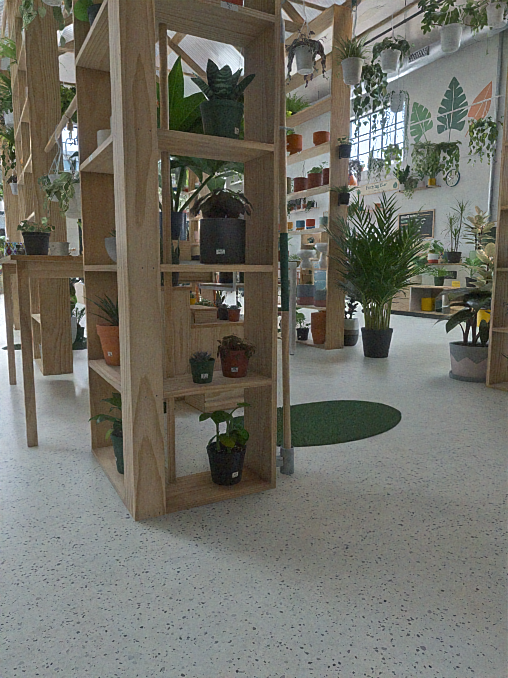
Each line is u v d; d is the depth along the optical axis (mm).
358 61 3140
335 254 4270
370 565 1184
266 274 1532
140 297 1316
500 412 2457
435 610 1028
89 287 1816
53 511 1444
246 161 1591
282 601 1055
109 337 1708
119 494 1534
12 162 5456
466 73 9870
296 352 4217
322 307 4440
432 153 8539
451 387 2977
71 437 2077
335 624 987
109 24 1290
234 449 1604
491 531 1339
